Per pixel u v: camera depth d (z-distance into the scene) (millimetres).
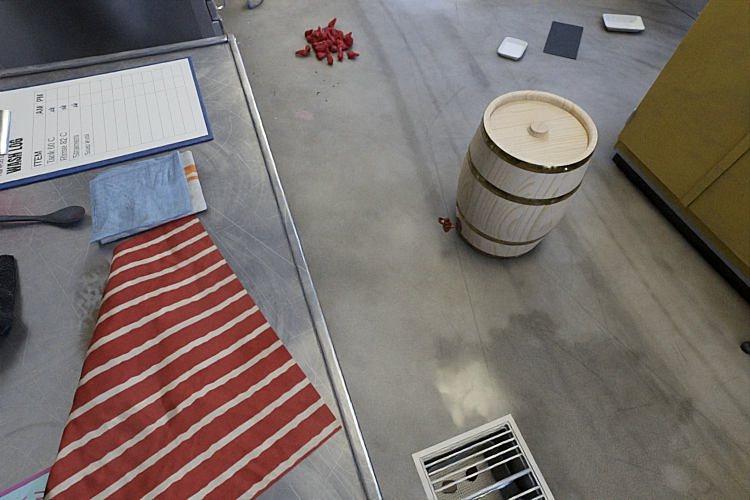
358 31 2420
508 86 2154
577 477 1172
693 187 1490
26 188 557
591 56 2313
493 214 1339
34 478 372
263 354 436
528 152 1205
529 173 1176
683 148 1490
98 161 582
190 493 364
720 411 1278
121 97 657
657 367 1349
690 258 1583
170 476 371
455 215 1681
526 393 1297
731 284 1523
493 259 1568
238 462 380
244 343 442
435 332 1404
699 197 1486
